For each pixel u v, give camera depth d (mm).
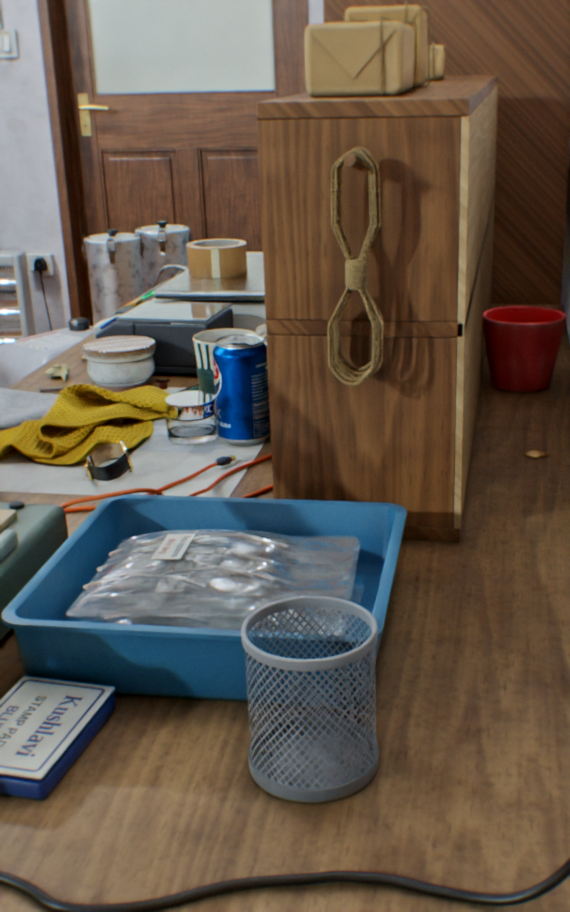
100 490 1150
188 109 4298
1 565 836
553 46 1905
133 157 4412
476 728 728
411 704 756
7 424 1318
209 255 1735
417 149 889
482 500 1100
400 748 708
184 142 4347
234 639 731
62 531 941
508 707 750
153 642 749
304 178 912
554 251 2028
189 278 1757
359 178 904
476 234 1126
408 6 1107
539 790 665
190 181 4398
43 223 4450
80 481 1176
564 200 1993
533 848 616
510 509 1076
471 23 1913
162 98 4300
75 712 724
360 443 987
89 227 4534
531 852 613
